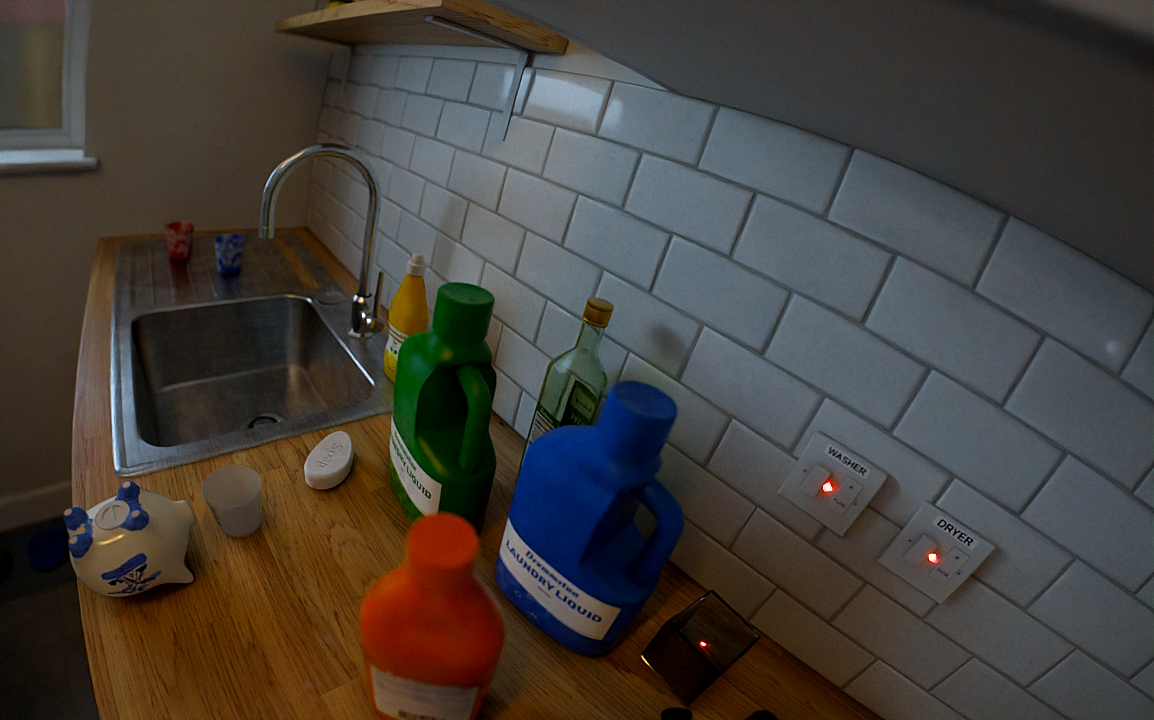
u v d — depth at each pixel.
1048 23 0.078
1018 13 0.083
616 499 0.370
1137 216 0.147
